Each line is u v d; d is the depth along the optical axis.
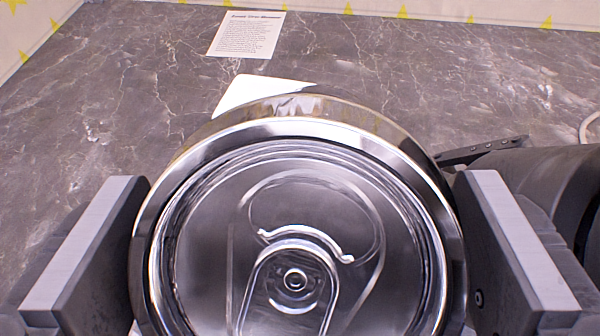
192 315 0.082
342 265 0.078
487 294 0.075
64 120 0.599
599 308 0.063
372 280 0.078
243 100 0.553
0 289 0.443
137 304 0.077
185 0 0.764
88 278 0.070
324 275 0.078
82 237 0.075
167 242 0.079
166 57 0.672
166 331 0.079
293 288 0.078
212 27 0.714
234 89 0.541
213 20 0.727
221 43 0.682
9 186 0.531
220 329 0.082
